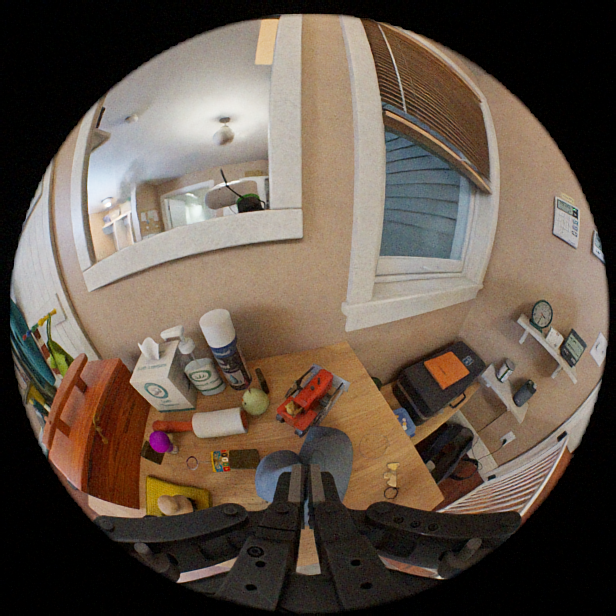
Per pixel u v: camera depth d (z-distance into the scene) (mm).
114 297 224
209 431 228
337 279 382
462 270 648
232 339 293
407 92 128
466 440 619
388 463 208
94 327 219
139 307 264
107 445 84
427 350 763
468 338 758
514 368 397
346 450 186
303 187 257
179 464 179
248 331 389
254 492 171
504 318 502
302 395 283
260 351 432
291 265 335
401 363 723
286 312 391
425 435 497
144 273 237
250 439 259
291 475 61
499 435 401
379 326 516
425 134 203
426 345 724
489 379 500
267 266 322
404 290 480
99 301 204
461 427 656
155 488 107
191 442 228
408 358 722
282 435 272
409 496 143
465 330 779
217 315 279
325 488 53
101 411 111
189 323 330
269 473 112
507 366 426
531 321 303
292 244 312
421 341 678
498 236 446
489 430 491
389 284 516
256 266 315
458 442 679
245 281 324
